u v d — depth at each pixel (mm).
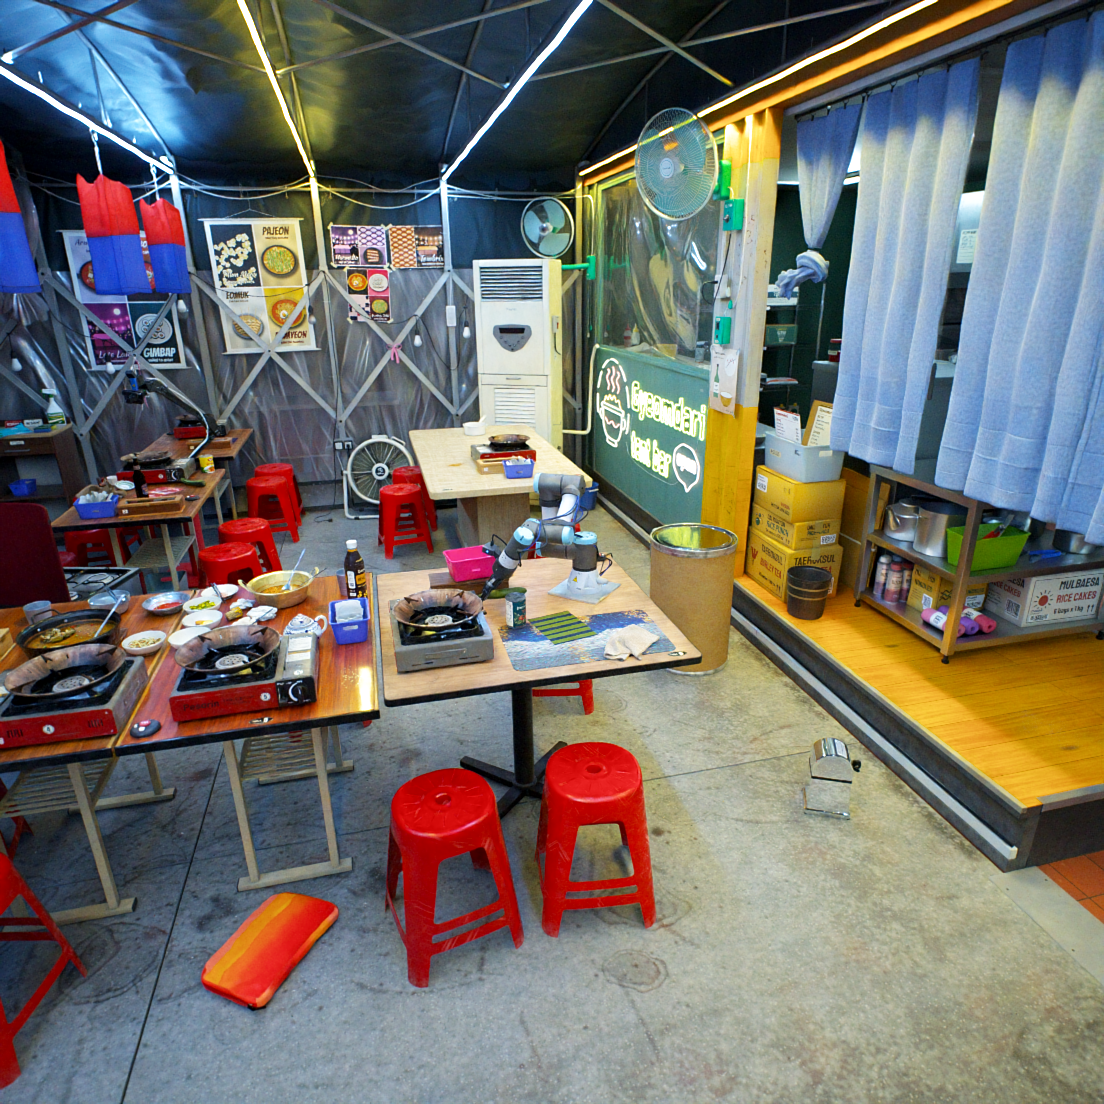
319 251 5602
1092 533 2079
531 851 2486
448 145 5356
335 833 2372
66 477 5352
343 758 2986
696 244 6282
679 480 4673
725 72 3604
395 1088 1758
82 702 1851
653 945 2129
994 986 1994
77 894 2331
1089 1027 1883
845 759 2544
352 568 2528
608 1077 1777
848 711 3121
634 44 3742
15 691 1819
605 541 5448
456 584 2588
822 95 3046
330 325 5798
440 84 4266
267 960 2035
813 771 2589
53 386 5778
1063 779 2411
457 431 5628
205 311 6846
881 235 2830
